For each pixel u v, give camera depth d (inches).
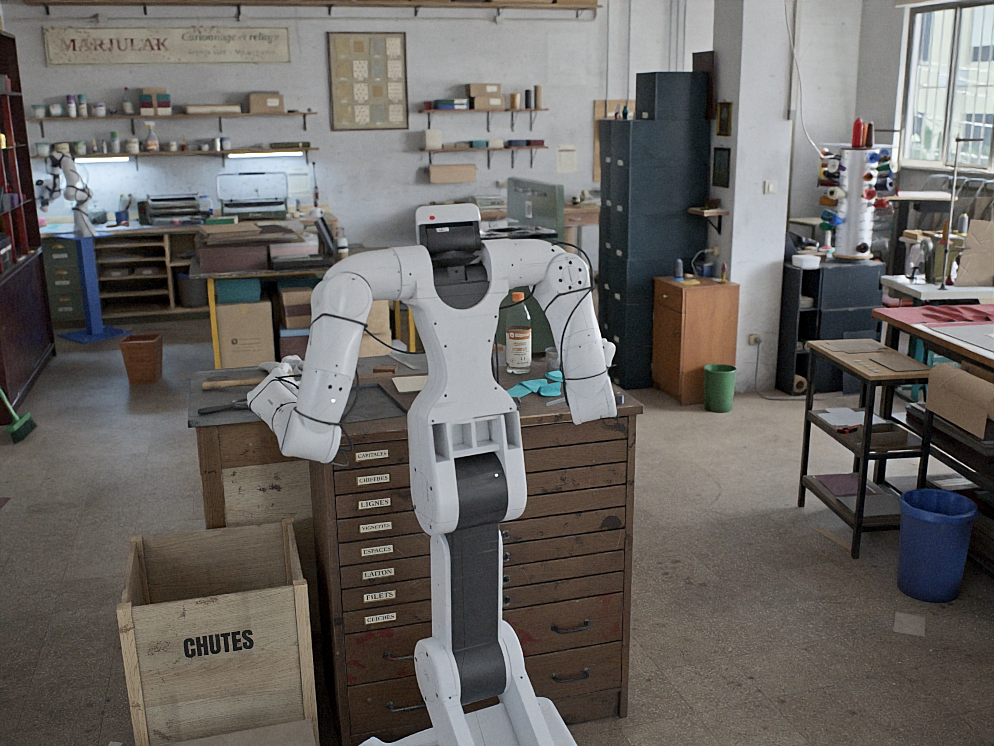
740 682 120.97
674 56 386.17
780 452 201.17
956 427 154.64
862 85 408.09
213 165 348.76
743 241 232.59
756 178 229.27
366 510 98.43
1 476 193.44
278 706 102.74
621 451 104.88
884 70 393.72
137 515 173.94
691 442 207.99
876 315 167.15
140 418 229.46
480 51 364.63
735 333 231.89
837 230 238.29
